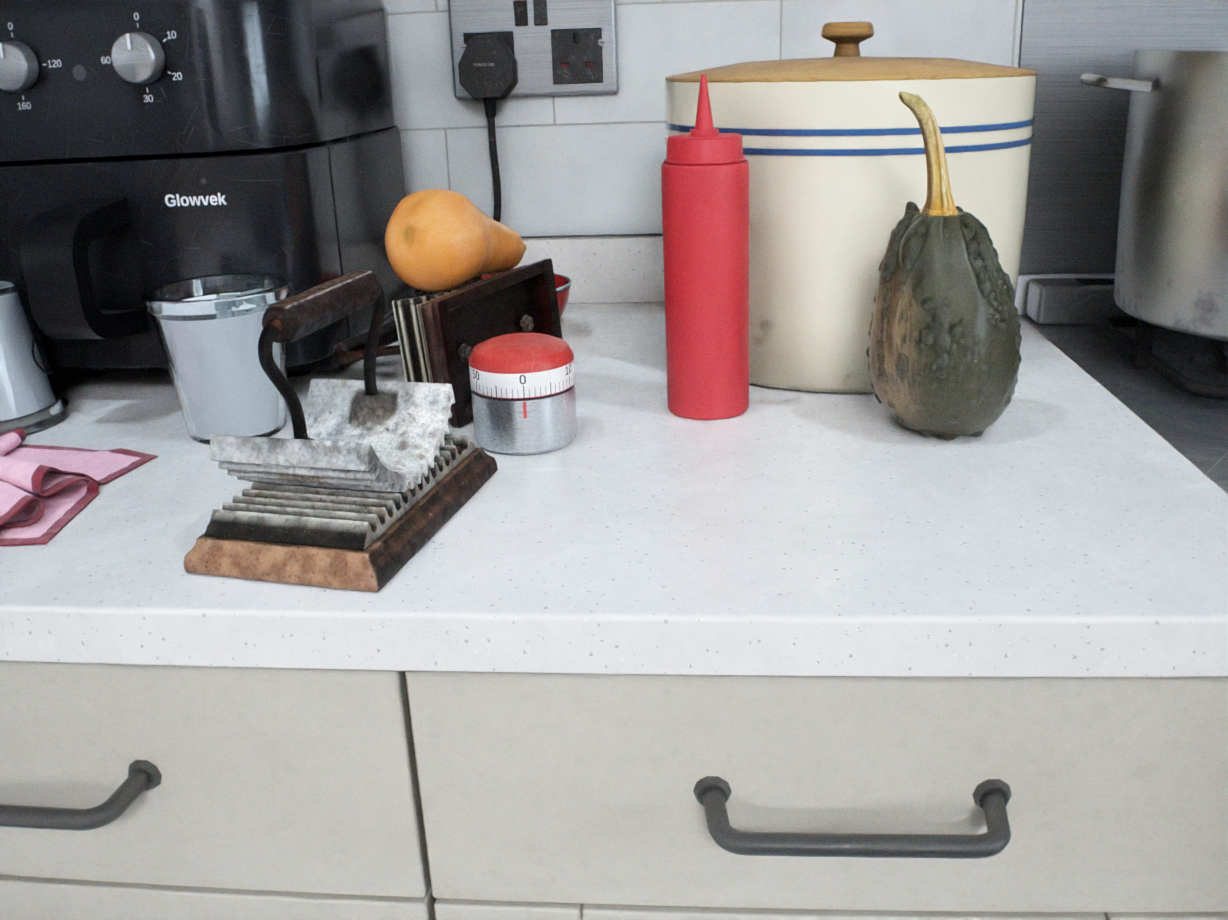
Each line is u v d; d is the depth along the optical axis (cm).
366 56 82.4
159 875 55.3
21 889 56.5
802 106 67.0
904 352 61.7
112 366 75.9
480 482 59.0
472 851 53.0
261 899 55.3
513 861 53.1
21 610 48.0
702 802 50.5
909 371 61.9
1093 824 49.8
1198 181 71.8
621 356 84.3
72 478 59.3
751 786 50.4
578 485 59.5
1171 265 75.1
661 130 97.4
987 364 60.8
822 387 73.1
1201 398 75.7
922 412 62.7
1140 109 76.6
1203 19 90.8
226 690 50.8
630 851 52.3
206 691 51.0
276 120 71.0
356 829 53.1
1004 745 48.7
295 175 71.3
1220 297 72.5
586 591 47.7
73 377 84.2
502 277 73.1
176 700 51.3
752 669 46.0
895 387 63.1
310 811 53.0
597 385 77.1
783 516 54.6
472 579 49.2
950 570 48.4
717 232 64.8
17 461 58.4
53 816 49.4
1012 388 62.9
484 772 51.3
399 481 51.6
